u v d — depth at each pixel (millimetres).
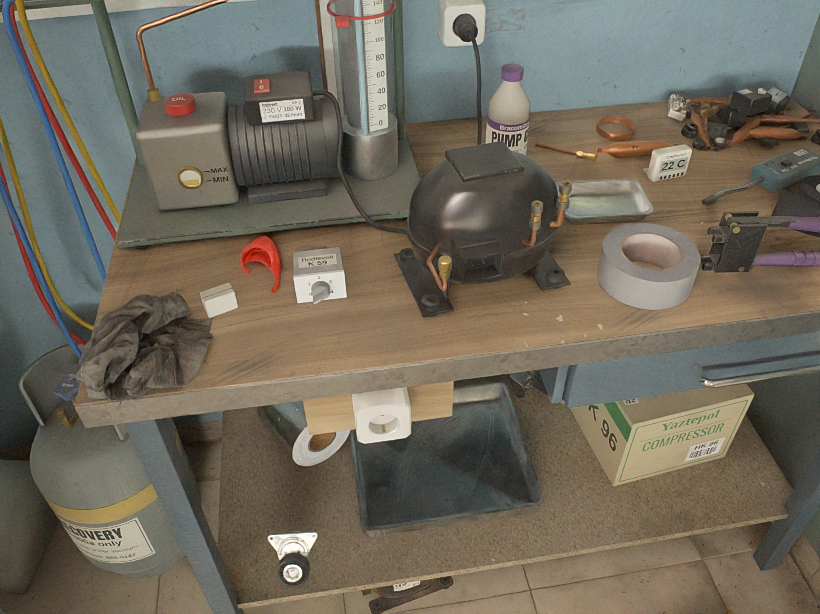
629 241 973
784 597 1508
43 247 1367
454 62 1251
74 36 1116
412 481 1497
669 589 1529
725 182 1152
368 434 920
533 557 1369
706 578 1545
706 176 1166
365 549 1387
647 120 1309
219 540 1405
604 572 1561
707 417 1400
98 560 1456
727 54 1323
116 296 965
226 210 1066
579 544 1388
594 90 1331
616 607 1502
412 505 1454
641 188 1102
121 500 1326
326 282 932
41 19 1091
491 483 1490
